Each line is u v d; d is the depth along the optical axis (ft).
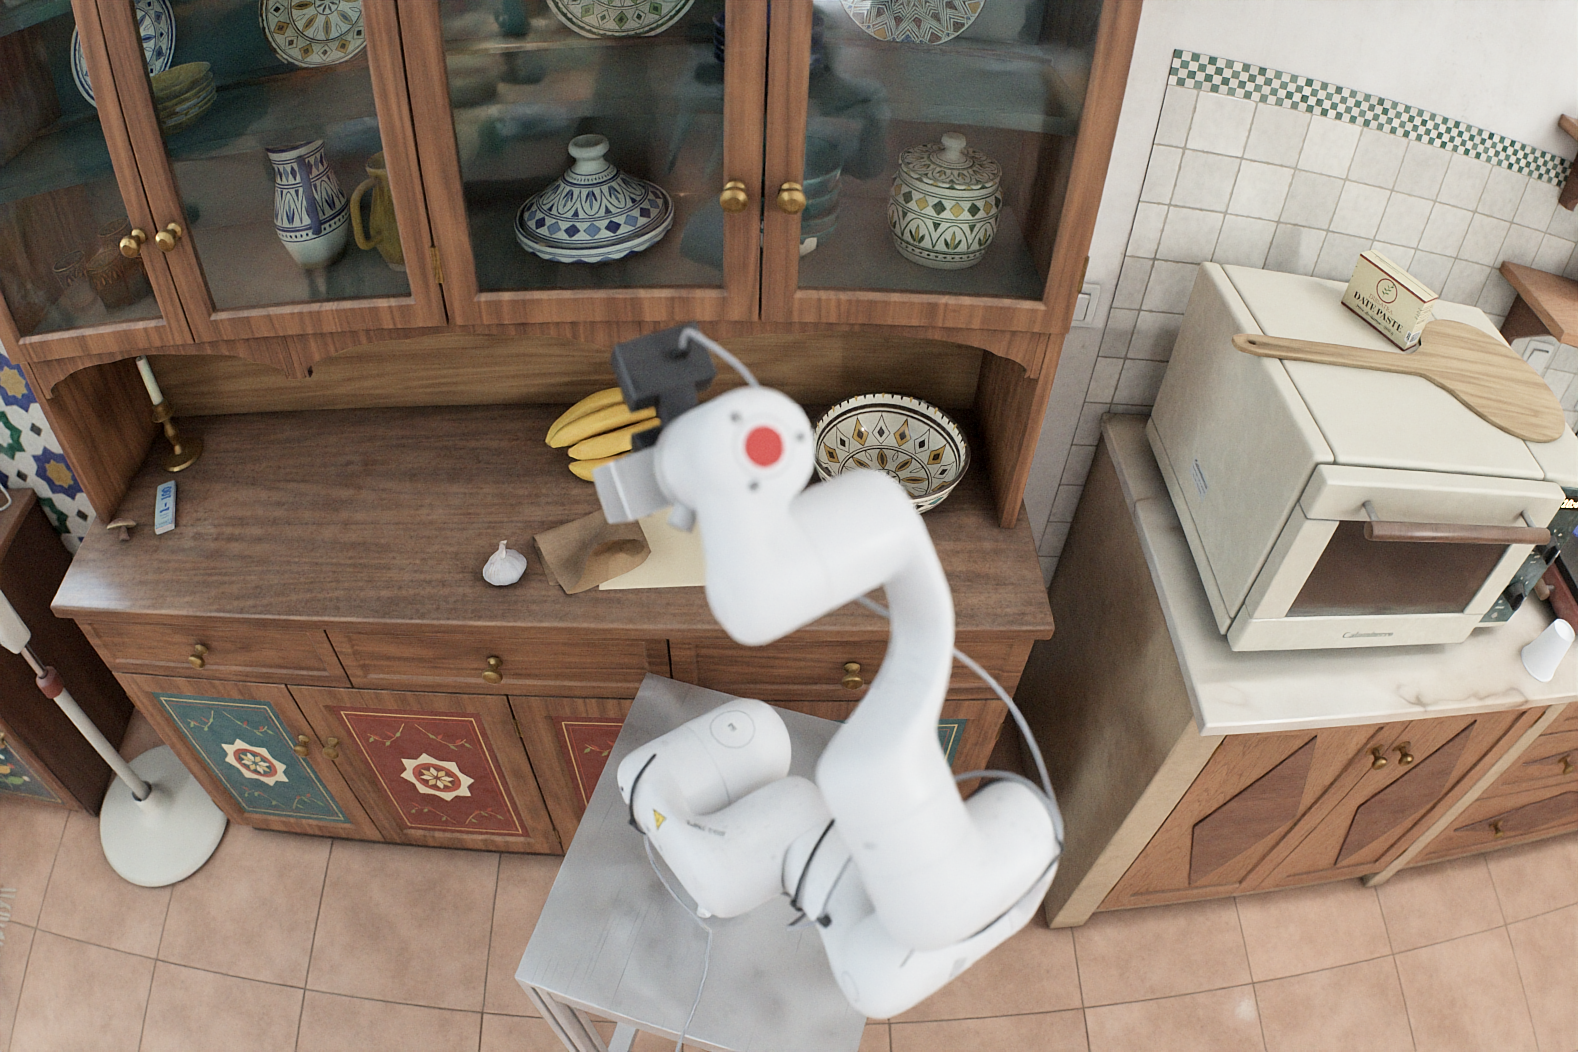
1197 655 4.307
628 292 3.656
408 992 5.720
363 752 5.289
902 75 3.389
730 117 3.116
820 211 3.745
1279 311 4.151
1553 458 3.614
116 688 6.684
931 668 2.059
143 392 4.812
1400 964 5.976
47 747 5.634
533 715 4.941
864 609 4.410
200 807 6.313
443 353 4.974
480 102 3.130
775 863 2.778
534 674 4.695
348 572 4.400
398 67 2.859
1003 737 7.349
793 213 3.303
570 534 4.572
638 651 4.568
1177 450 4.793
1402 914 6.261
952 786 2.110
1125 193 4.408
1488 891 6.333
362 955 5.853
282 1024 5.416
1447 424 3.687
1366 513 3.458
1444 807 5.458
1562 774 5.396
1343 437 3.543
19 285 3.283
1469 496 3.453
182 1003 5.369
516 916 6.179
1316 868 6.037
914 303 3.722
